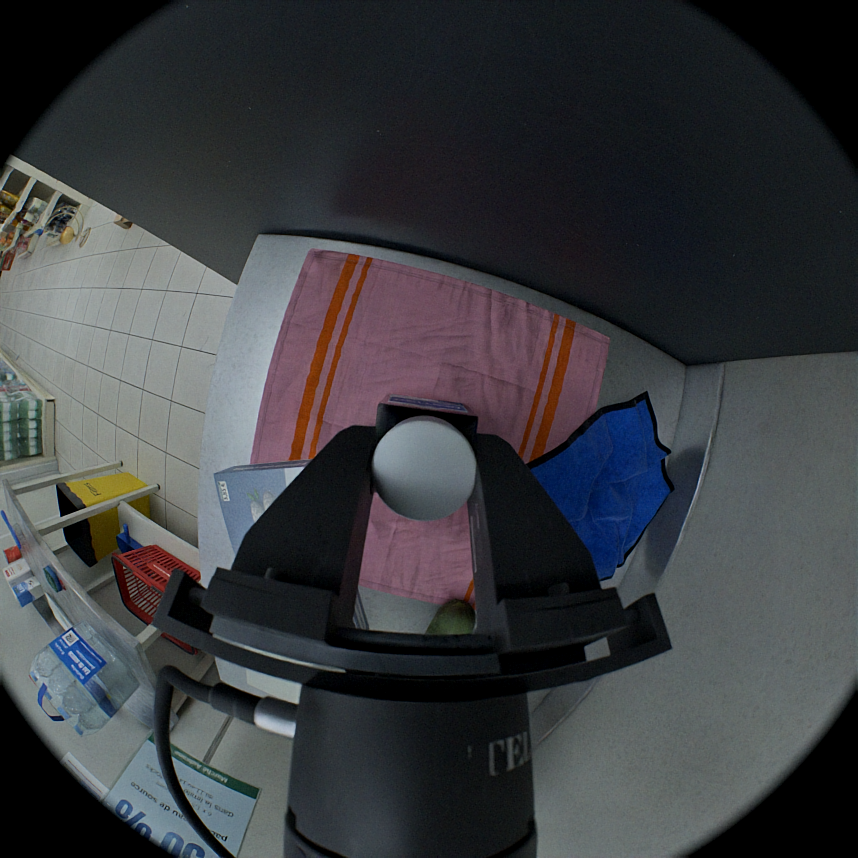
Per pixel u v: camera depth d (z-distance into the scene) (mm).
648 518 287
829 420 87
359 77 71
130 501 1020
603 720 215
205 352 1141
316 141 122
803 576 81
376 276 269
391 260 269
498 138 105
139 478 1178
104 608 593
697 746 77
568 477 284
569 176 117
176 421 1163
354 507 86
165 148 92
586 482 264
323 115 99
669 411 293
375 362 277
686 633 186
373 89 80
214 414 276
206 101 63
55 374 1061
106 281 1041
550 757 241
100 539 762
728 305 146
